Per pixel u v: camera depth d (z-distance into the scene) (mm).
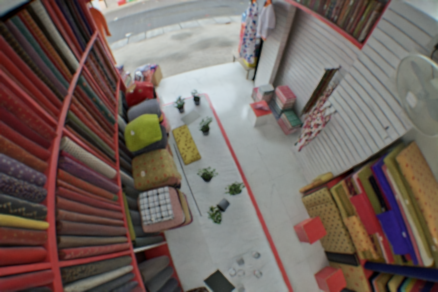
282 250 1762
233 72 3223
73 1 690
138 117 1475
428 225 496
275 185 2158
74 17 716
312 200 1807
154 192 1303
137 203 1326
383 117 877
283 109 2423
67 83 660
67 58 643
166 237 1575
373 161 1116
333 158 1564
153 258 1479
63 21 589
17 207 264
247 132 2538
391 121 817
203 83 3046
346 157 1374
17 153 316
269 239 1636
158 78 2973
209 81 3075
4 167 259
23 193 305
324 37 1381
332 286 1259
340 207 1355
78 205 570
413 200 623
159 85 3036
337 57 1348
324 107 1377
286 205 2030
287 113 2412
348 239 1276
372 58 795
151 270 1030
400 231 695
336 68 1367
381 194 894
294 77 2171
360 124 1116
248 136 2506
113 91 1404
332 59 1422
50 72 500
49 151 491
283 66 2306
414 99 451
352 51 1145
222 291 1317
